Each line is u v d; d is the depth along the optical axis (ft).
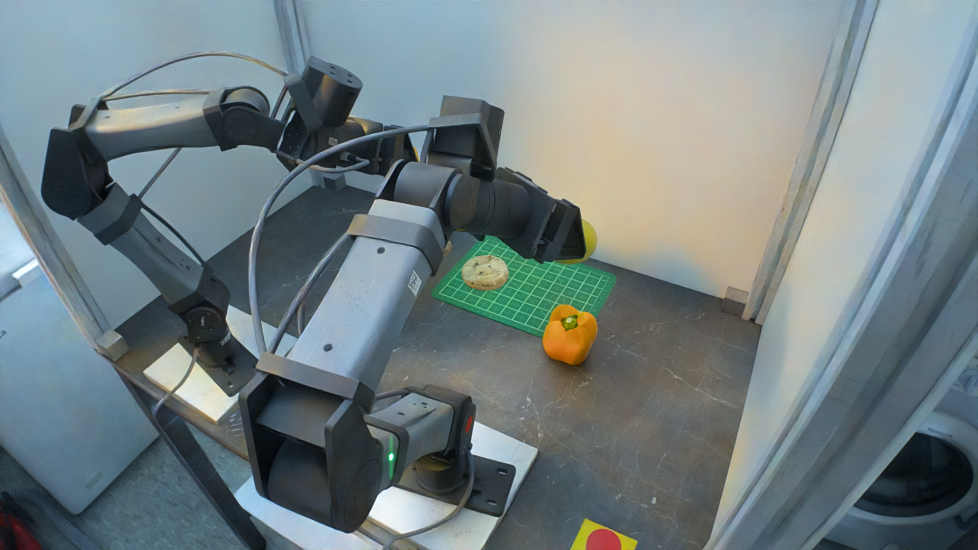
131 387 3.257
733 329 3.130
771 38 2.371
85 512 5.150
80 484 4.943
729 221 3.018
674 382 2.846
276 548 4.976
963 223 0.556
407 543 2.216
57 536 4.915
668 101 2.799
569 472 2.463
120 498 5.305
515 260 3.646
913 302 0.612
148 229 2.379
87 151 1.981
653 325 3.172
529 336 3.126
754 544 1.088
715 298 3.338
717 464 2.463
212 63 3.273
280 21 3.590
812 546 0.958
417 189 1.526
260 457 1.270
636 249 3.445
